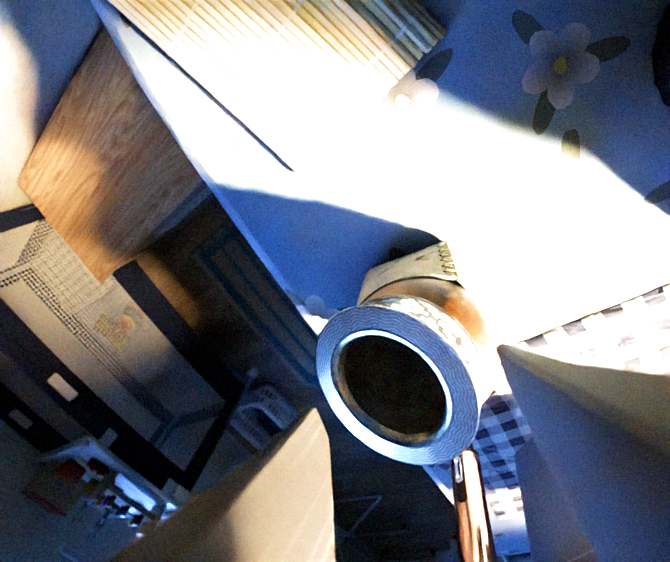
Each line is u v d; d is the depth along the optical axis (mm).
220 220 1228
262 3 147
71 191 777
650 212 167
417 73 159
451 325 129
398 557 2543
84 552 1076
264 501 56
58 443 1149
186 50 163
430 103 165
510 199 182
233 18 152
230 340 1545
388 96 168
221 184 212
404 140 178
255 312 1418
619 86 141
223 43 159
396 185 192
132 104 630
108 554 1141
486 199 185
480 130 167
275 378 1618
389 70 152
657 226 169
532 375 56
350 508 2236
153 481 929
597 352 220
